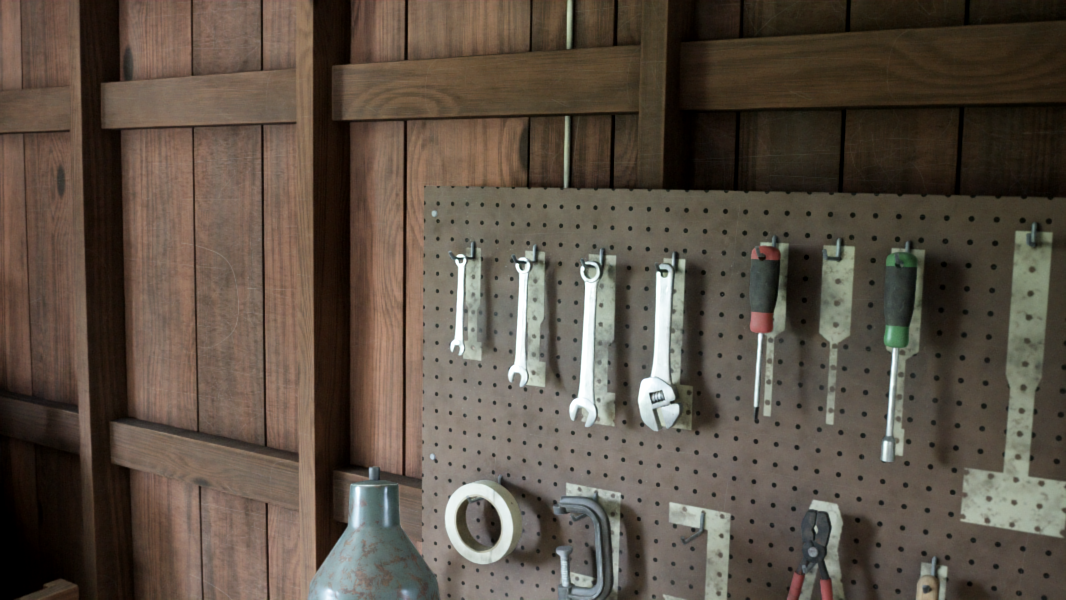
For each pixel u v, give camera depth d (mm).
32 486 2227
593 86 1357
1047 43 1065
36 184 2121
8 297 2213
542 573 1371
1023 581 1049
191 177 1859
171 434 1885
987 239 1041
